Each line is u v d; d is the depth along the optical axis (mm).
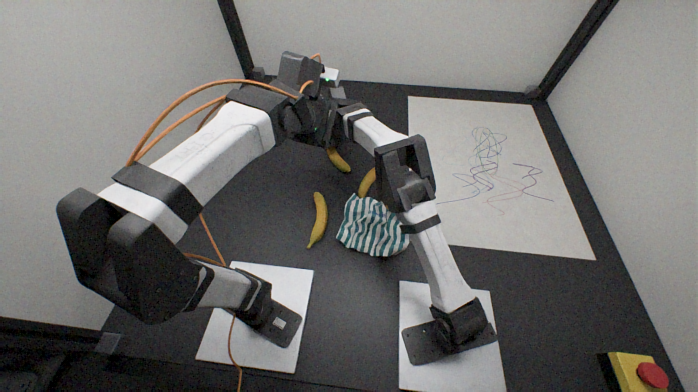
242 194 794
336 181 822
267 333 568
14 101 413
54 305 496
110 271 249
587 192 799
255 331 579
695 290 528
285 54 389
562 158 875
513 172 841
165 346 573
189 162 268
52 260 485
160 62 682
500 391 520
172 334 586
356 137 581
